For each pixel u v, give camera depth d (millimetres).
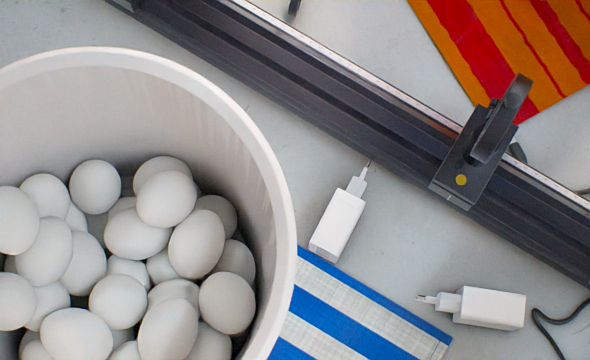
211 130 791
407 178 960
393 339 967
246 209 879
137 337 885
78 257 873
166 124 842
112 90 791
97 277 878
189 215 874
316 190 997
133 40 1026
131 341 854
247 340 868
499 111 764
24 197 828
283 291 710
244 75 971
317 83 939
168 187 856
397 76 1021
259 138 732
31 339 878
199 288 871
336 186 998
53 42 1024
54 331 818
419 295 943
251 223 886
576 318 975
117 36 1026
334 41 1028
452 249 987
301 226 990
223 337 852
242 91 1016
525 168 945
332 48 1026
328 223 944
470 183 896
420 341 967
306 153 1004
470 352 968
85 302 967
